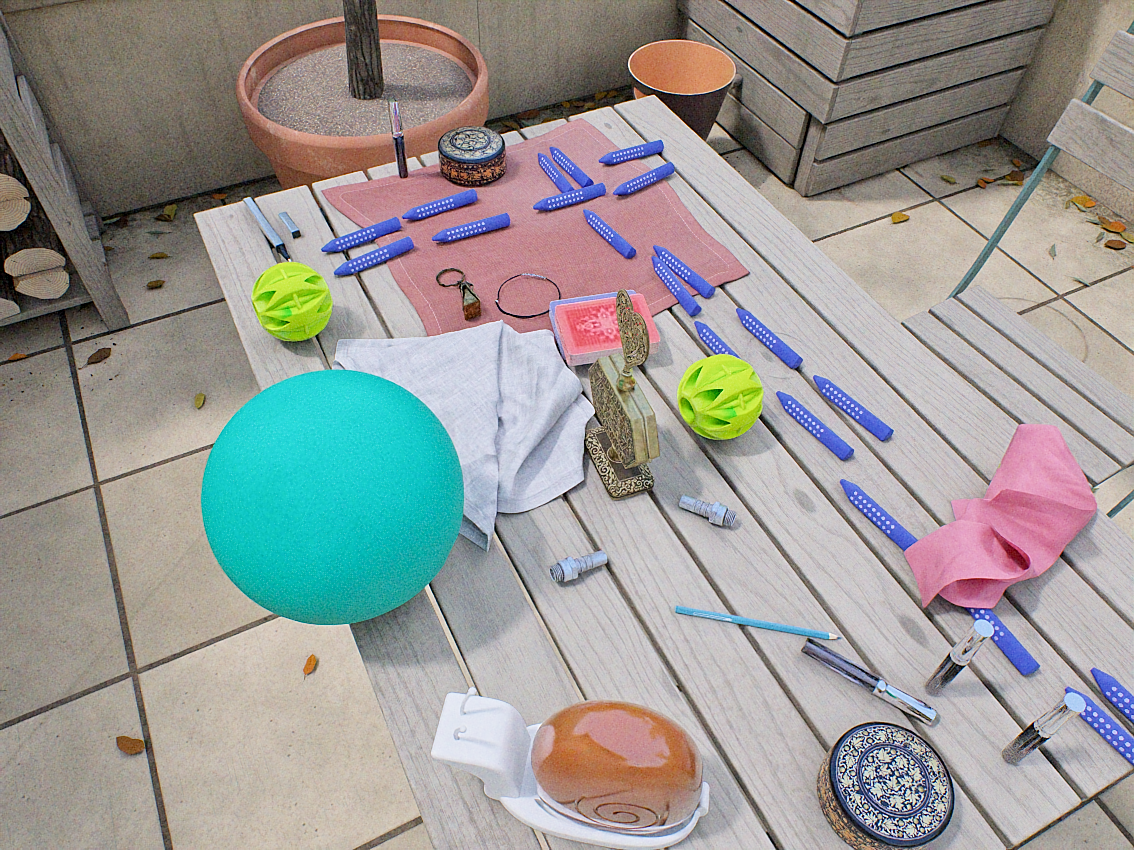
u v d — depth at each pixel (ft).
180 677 4.500
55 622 4.692
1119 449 3.618
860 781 1.800
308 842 4.004
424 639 2.115
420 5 6.902
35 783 4.155
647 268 3.010
